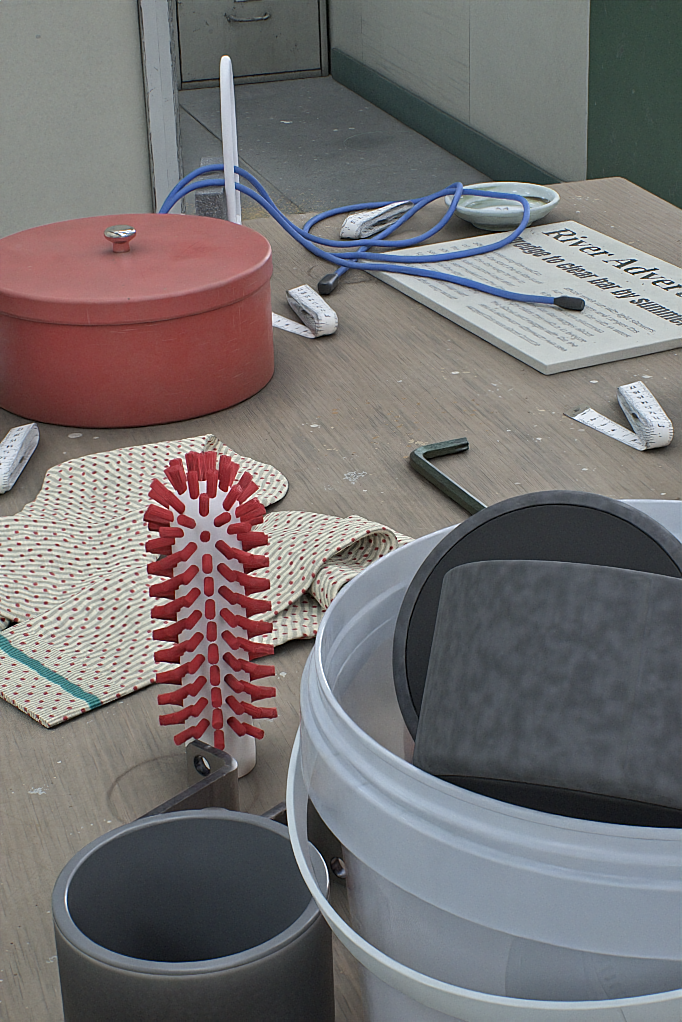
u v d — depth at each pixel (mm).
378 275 1524
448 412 1262
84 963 609
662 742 454
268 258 1291
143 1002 601
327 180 4707
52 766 880
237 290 1254
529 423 1240
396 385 1310
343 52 5673
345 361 1356
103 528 1076
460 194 1631
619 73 3548
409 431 1234
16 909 781
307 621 990
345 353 1371
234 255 1291
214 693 839
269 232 1655
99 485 1152
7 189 3442
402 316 1441
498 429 1232
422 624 575
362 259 1548
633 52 3475
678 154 3353
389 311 1453
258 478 1160
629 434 1217
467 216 1624
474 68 4695
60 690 935
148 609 997
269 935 684
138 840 669
